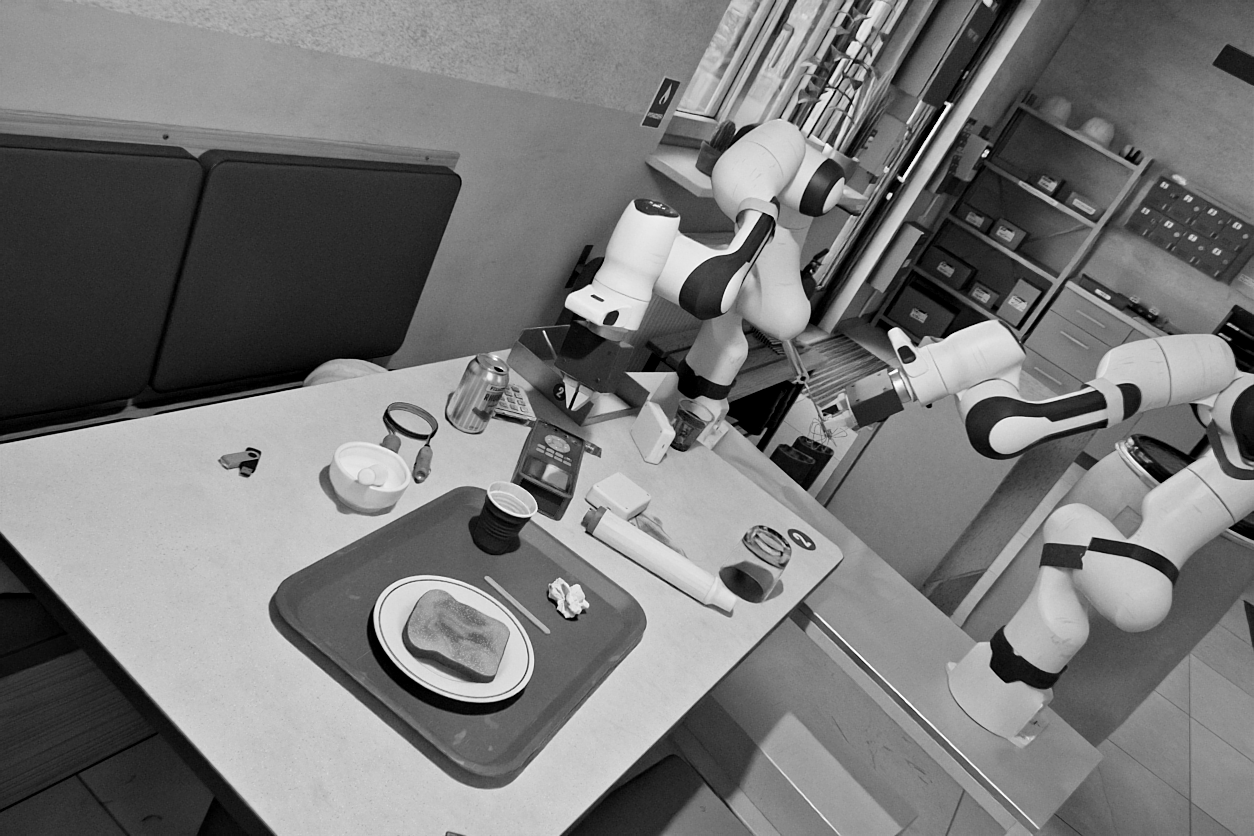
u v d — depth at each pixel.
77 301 1.490
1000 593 2.923
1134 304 6.280
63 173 1.365
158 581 1.024
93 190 1.414
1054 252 6.546
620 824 1.446
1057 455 3.112
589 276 2.782
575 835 1.392
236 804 0.871
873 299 6.493
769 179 1.604
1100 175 6.351
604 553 1.457
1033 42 5.696
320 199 1.788
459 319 2.530
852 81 3.257
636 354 3.353
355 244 1.931
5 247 1.354
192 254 1.626
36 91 1.322
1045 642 1.676
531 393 1.777
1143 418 5.977
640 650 1.305
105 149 1.410
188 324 1.694
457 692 1.059
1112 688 2.722
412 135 1.967
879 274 5.941
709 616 1.448
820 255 4.444
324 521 1.224
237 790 0.871
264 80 1.604
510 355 1.820
